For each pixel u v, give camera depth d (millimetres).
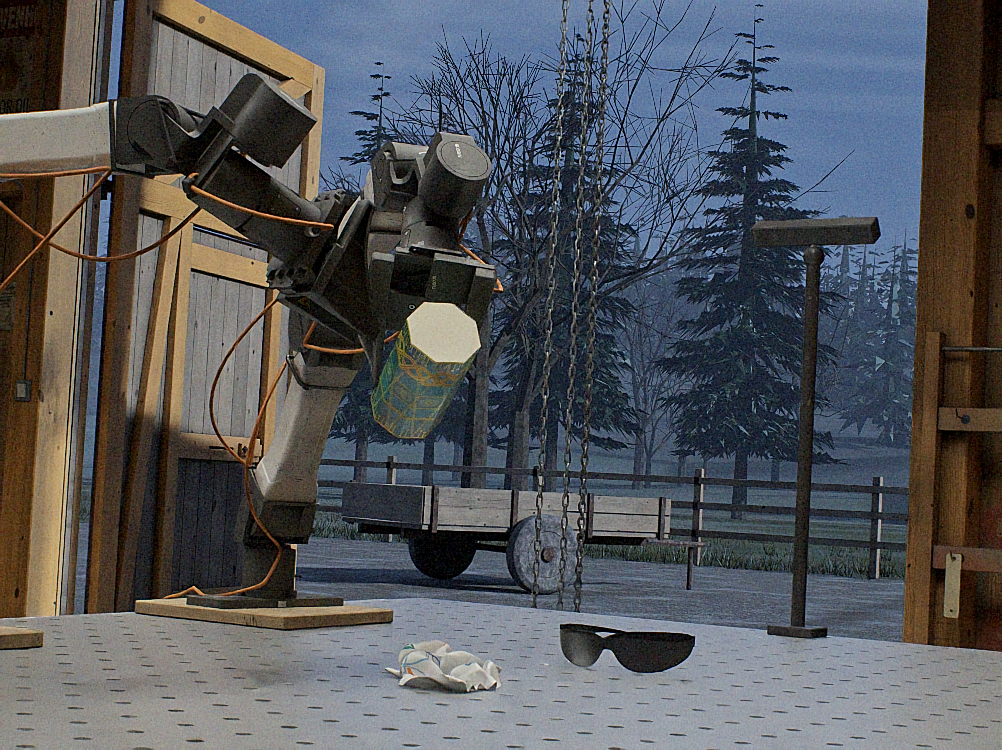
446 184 1715
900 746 1322
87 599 7805
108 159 1568
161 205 8187
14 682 1419
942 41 5649
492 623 2260
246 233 1567
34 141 1602
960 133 5598
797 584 2317
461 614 2382
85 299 7712
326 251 1577
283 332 9445
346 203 1581
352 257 1596
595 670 1761
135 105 1560
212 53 8662
